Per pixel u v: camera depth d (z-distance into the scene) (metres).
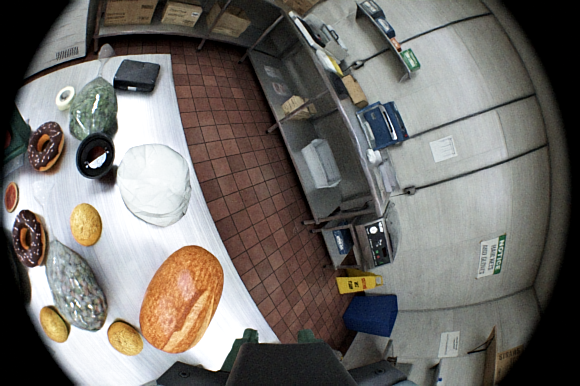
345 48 1.418
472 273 1.164
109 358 0.094
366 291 2.332
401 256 1.850
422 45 1.000
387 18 1.079
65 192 0.137
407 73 1.135
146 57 0.285
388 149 1.671
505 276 0.760
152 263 0.249
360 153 1.245
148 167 0.222
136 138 0.270
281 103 1.787
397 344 1.427
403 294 1.908
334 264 1.843
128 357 0.128
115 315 0.155
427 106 1.243
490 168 0.913
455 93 0.983
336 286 2.100
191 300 0.218
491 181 0.927
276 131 1.981
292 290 1.578
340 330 1.956
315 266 1.899
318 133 2.171
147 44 0.950
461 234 1.268
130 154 0.208
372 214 1.618
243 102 1.718
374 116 1.495
